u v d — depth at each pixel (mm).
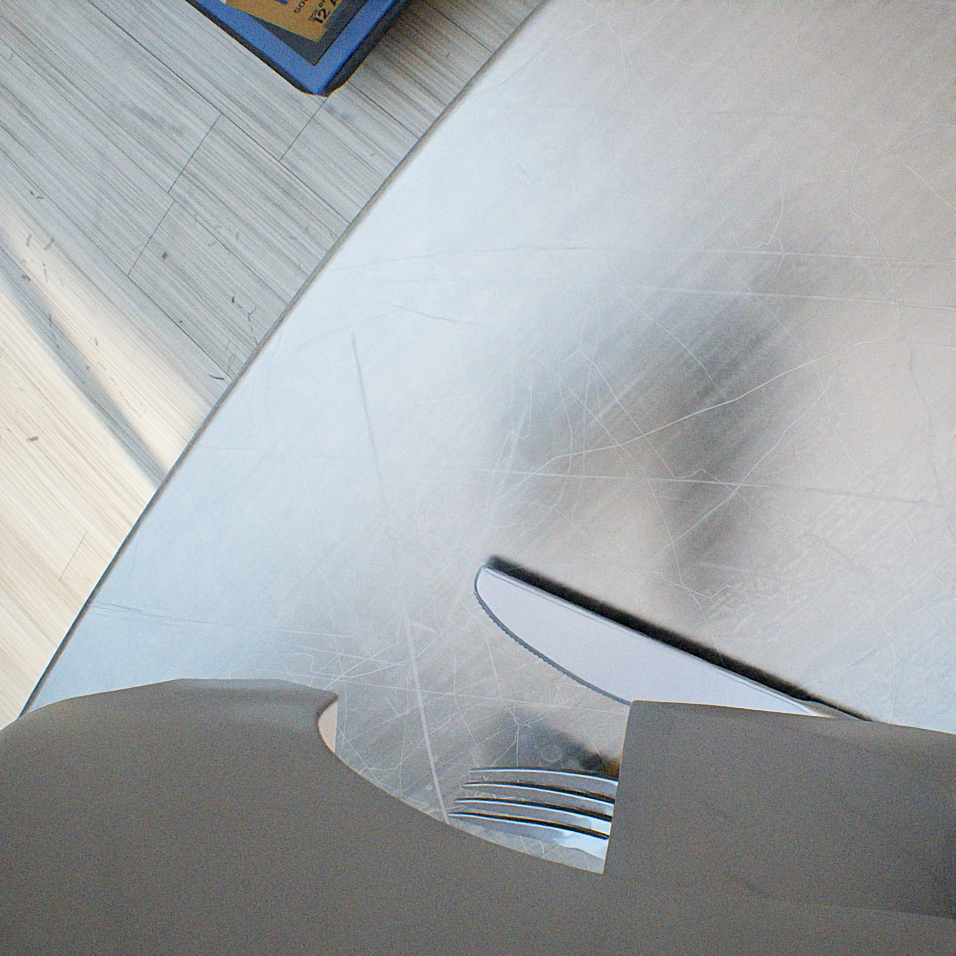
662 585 170
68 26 1075
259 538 192
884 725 75
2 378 1319
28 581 1458
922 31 122
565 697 184
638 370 157
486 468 171
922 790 50
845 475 152
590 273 153
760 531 161
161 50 1054
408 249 160
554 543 173
